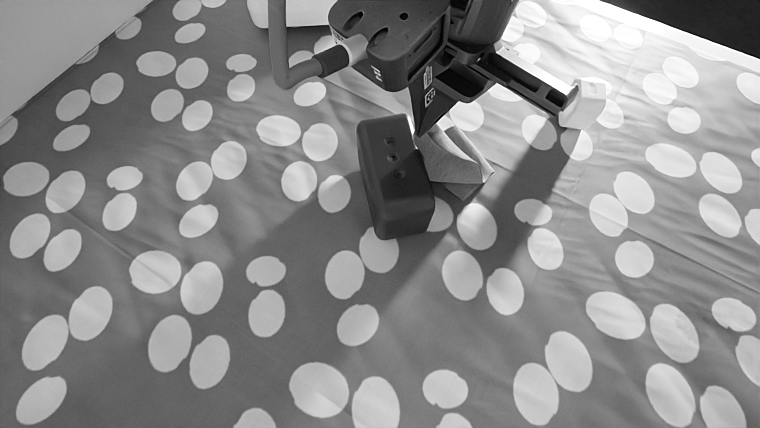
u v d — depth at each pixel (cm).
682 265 37.4
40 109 46.0
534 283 36.8
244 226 39.5
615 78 47.2
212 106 46.0
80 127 44.9
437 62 23.9
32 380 33.6
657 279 36.9
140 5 52.6
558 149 43.1
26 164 42.8
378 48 15.6
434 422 32.0
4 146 43.9
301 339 34.9
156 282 37.2
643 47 49.3
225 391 33.1
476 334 34.9
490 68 21.8
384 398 32.8
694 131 43.9
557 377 33.4
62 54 47.3
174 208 40.4
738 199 40.3
